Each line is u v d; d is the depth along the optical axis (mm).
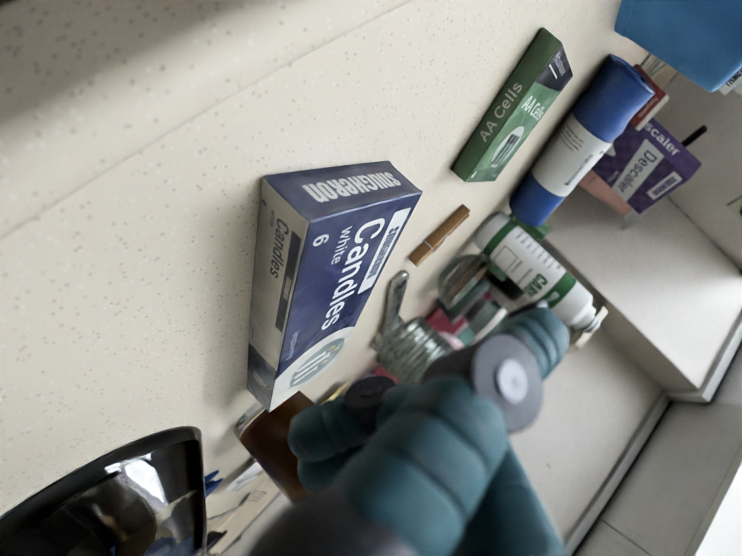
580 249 735
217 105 70
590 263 732
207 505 353
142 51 55
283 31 67
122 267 79
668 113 680
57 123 50
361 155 127
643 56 411
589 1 174
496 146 198
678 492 590
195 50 59
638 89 271
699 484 567
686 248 803
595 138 313
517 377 52
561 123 337
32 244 60
